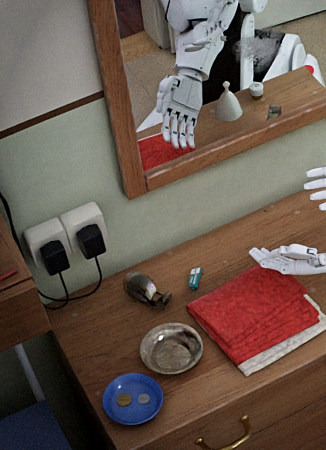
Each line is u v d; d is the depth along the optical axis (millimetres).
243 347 1721
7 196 1583
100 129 1608
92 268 1821
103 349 1740
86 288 1839
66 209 1682
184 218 1878
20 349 1704
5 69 1416
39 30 1407
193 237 1931
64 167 1616
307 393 1828
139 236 1838
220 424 1724
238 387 1689
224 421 1725
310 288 1845
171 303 1817
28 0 1361
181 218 1873
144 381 1675
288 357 1735
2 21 1358
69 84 1508
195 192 1847
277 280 1819
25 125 1509
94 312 1799
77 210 1691
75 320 1785
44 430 1781
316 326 1774
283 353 1731
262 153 1882
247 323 1749
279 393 1767
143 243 1858
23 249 1684
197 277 1840
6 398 1926
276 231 1945
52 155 1583
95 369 1709
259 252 1758
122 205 1757
